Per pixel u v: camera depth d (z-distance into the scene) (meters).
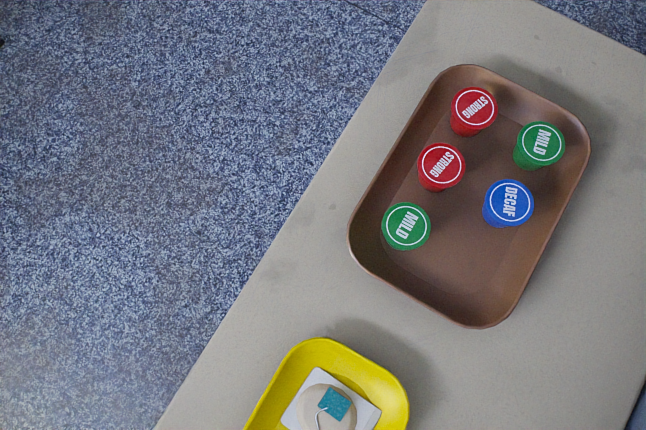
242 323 0.429
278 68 1.602
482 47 0.491
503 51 0.490
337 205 0.453
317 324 0.428
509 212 0.415
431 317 0.429
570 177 0.441
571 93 0.479
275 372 0.401
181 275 1.445
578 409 0.411
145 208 1.493
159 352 1.395
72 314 1.420
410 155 0.456
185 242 1.468
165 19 1.646
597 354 0.422
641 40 1.621
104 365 1.387
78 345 1.400
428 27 0.496
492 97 0.440
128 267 1.451
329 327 0.428
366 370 0.409
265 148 1.537
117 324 1.413
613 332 0.426
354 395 0.408
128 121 1.560
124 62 1.609
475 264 0.435
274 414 0.404
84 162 1.529
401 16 1.645
